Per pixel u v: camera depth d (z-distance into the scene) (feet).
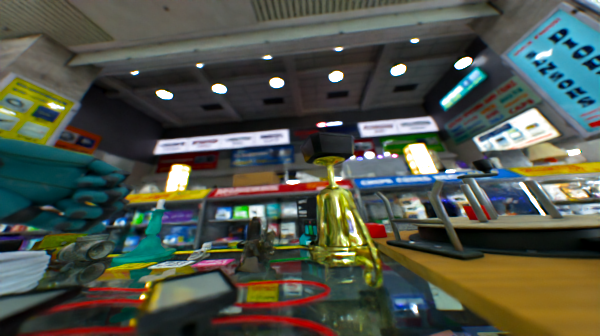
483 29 9.495
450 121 28.593
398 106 35.671
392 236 1.154
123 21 8.875
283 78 26.634
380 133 32.517
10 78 7.933
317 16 9.283
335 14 9.238
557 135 16.413
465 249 0.637
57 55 9.707
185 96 30.405
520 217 0.918
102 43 10.017
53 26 9.033
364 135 32.631
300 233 1.290
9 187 0.510
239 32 9.856
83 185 0.508
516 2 7.935
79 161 0.592
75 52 10.442
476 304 0.363
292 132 34.461
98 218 0.531
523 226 0.620
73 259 1.174
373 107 35.542
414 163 5.693
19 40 9.159
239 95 30.942
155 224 1.310
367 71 27.260
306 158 0.926
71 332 0.386
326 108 35.933
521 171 4.801
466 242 0.728
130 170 30.320
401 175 5.208
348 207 0.677
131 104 31.636
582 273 0.421
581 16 6.076
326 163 0.871
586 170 4.553
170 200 5.132
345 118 35.473
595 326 0.247
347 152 0.836
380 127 33.135
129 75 25.442
